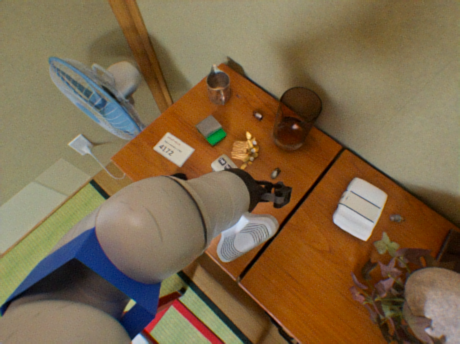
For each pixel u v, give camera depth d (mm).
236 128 693
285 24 537
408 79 443
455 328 359
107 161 1450
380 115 538
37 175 1139
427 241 584
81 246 141
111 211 156
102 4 894
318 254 572
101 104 820
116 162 654
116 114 824
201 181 271
